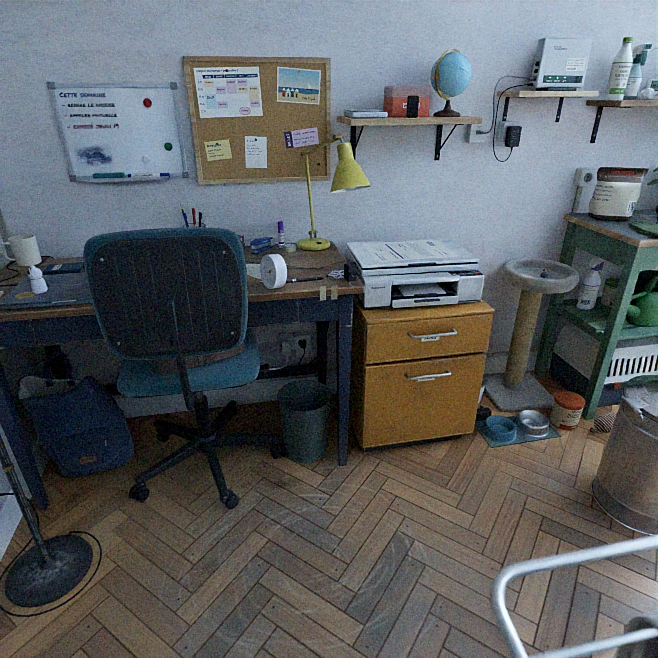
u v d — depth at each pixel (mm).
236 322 1272
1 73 1418
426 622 1239
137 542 1460
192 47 1486
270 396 2118
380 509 1575
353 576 1357
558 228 2047
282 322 1435
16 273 1506
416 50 1619
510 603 1286
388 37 1584
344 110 1658
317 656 1165
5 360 1563
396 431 1746
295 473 1724
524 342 2055
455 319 1575
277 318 1425
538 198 1963
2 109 1458
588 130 1874
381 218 1864
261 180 1691
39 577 1327
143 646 1186
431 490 1651
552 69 1649
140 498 1581
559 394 1959
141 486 1602
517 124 1764
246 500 1610
